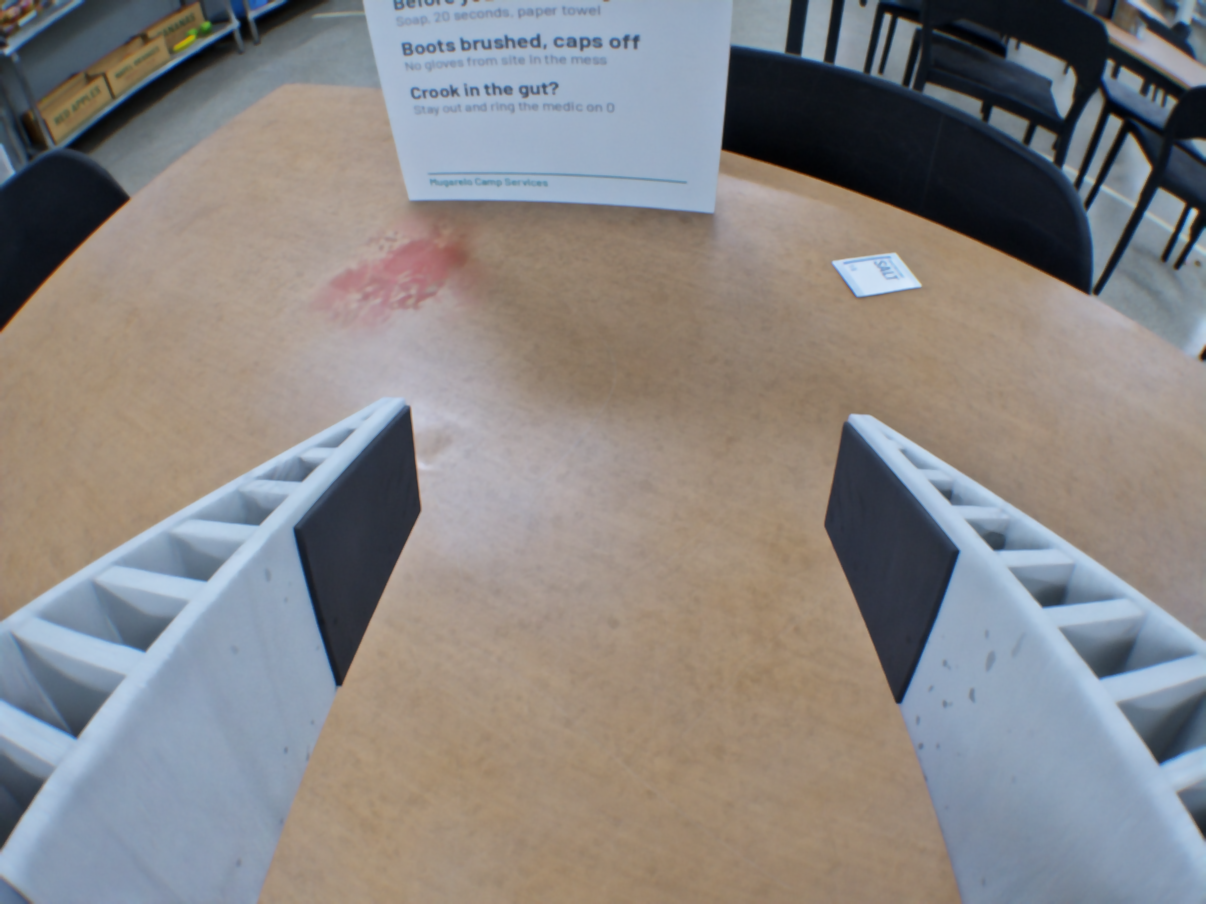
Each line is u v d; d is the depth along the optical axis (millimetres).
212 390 328
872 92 418
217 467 298
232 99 2328
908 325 341
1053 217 382
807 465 291
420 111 358
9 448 311
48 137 1926
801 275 364
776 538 271
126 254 422
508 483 289
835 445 296
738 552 268
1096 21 858
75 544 271
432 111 357
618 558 268
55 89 2114
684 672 240
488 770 219
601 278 363
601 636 249
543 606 257
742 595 257
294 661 61
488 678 240
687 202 395
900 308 349
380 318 352
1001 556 58
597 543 272
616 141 364
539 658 244
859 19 2656
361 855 198
